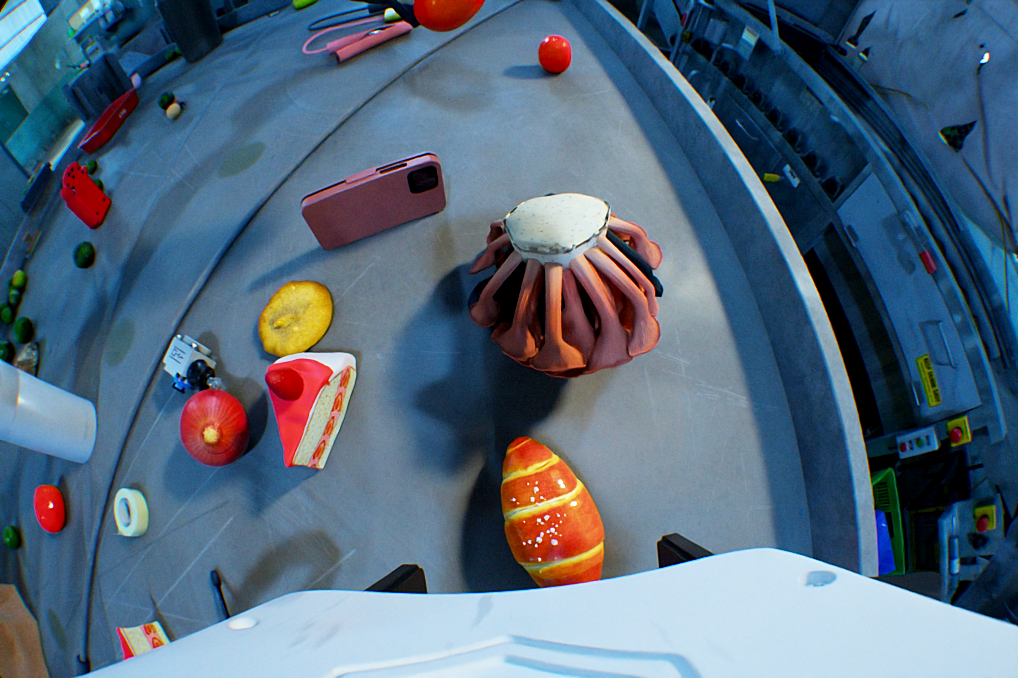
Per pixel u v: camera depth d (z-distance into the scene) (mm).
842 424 244
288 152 430
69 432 202
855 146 697
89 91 480
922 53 657
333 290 344
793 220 1033
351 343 324
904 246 591
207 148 448
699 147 420
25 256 360
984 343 589
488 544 266
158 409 279
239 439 242
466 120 457
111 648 139
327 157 423
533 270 252
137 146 485
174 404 284
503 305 286
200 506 249
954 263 726
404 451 291
